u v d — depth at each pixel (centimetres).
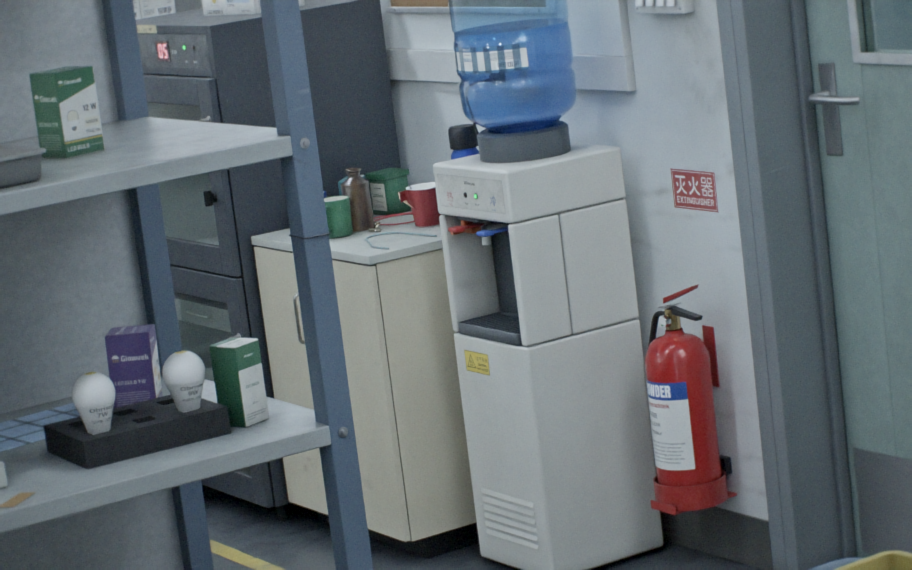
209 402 349.8
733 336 561.6
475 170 567.7
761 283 548.2
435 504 605.9
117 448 338.4
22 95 374.2
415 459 601.6
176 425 342.5
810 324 552.7
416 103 656.4
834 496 561.3
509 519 585.7
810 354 553.5
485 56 562.2
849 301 549.6
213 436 345.5
